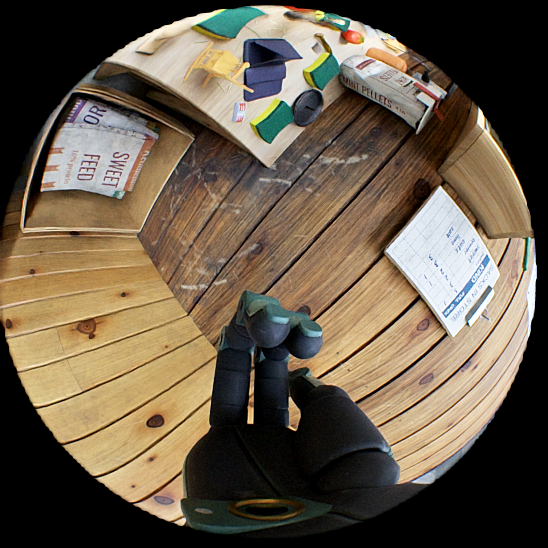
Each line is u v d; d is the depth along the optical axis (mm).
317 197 451
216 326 603
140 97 575
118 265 562
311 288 479
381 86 242
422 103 207
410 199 365
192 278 624
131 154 549
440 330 355
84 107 245
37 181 321
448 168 269
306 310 488
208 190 571
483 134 93
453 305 318
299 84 286
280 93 287
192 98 201
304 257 479
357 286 436
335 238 446
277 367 75
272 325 51
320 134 427
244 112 275
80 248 466
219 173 551
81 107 233
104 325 391
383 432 417
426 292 346
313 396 58
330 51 208
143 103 375
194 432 350
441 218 316
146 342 456
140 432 265
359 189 414
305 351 54
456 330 314
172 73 143
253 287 539
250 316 56
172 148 596
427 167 332
